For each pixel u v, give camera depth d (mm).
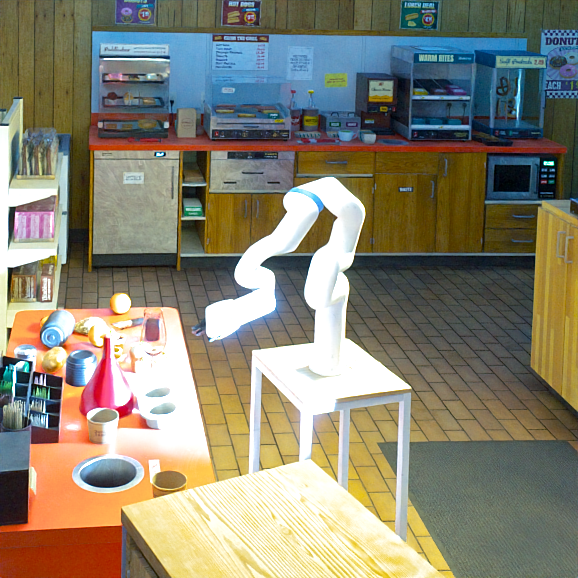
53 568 2359
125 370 3183
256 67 7545
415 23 7658
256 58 7537
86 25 7381
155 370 3188
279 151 6880
